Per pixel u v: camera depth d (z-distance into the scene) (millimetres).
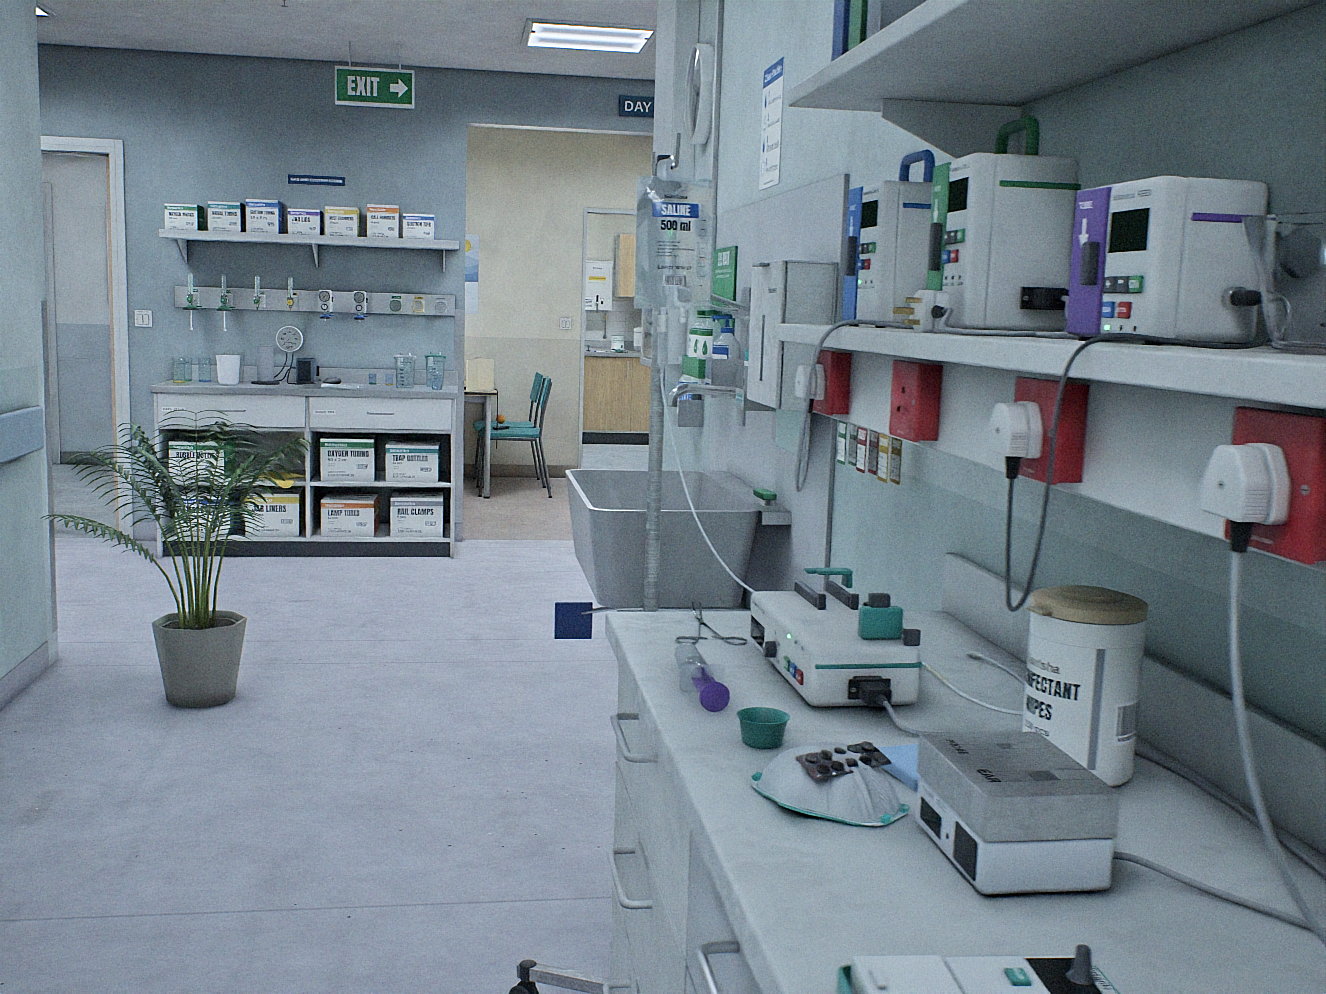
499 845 3251
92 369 9949
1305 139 1178
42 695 4327
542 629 5419
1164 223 1036
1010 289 1384
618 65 6722
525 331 9960
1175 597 1383
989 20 1266
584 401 12564
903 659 1476
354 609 5659
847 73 1570
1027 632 1695
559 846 3257
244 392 6537
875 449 2268
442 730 4106
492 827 3361
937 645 1783
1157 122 1429
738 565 2949
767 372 2681
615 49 6253
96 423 10010
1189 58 1367
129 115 6754
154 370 6953
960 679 1620
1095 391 1038
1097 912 994
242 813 3399
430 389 6832
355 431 6671
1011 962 851
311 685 4535
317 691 4469
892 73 1560
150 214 6838
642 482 3585
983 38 1348
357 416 6646
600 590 2936
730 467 3593
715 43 3838
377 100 6359
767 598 1699
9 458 4090
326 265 7010
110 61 6703
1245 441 793
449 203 7061
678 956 1381
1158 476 943
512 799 3555
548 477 9518
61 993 2504
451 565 6666
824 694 1466
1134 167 1477
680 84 4225
